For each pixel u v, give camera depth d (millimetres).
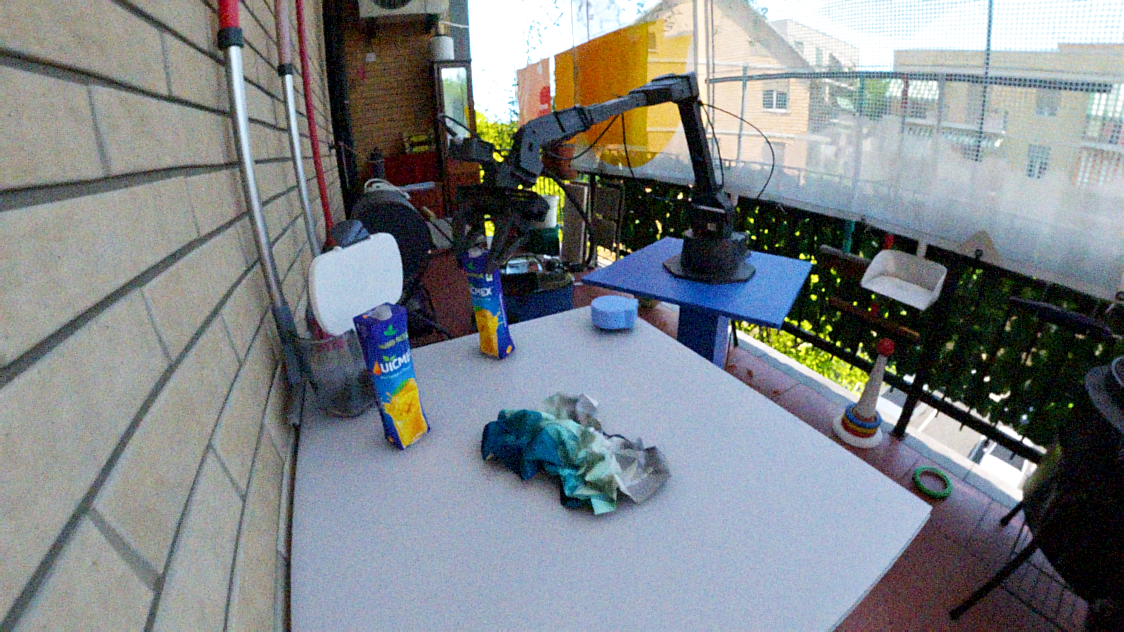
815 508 334
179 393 215
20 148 94
